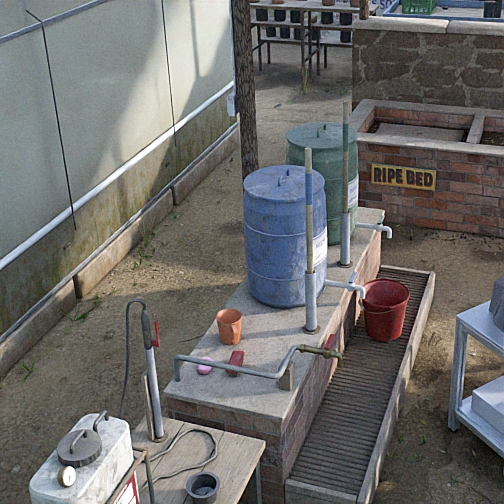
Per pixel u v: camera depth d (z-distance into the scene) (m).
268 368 3.197
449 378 3.912
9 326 4.066
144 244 5.190
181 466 2.761
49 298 4.370
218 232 5.384
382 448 3.316
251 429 3.037
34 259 4.207
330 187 3.930
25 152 4.020
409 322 4.083
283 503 3.150
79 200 4.490
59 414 3.755
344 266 3.903
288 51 9.570
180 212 5.678
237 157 6.580
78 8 4.318
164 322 4.425
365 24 5.808
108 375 4.016
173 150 5.661
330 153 3.869
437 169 5.141
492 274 4.789
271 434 3.011
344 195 3.753
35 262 4.217
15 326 4.100
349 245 3.874
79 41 4.369
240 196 5.888
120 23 4.761
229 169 6.355
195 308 4.541
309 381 3.309
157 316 4.485
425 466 3.380
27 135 4.020
